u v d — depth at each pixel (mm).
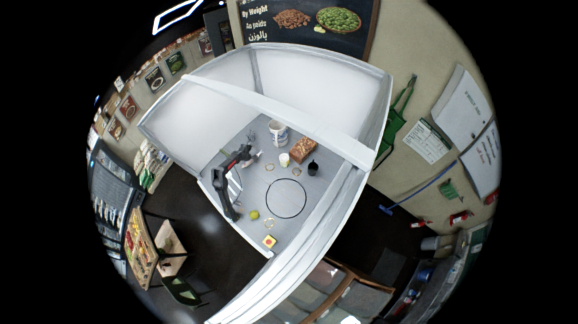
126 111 792
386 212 1416
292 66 739
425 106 505
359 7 279
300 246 140
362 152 183
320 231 156
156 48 1255
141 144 1532
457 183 506
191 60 1706
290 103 1065
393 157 1031
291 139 1187
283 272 129
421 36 182
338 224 151
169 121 563
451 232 719
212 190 959
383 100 289
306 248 145
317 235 153
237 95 263
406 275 920
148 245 525
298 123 211
